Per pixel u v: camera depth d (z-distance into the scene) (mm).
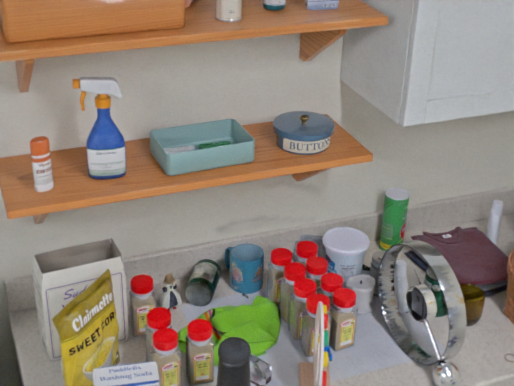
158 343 1709
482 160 2402
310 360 1891
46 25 1530
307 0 1769
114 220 2027
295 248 2249
